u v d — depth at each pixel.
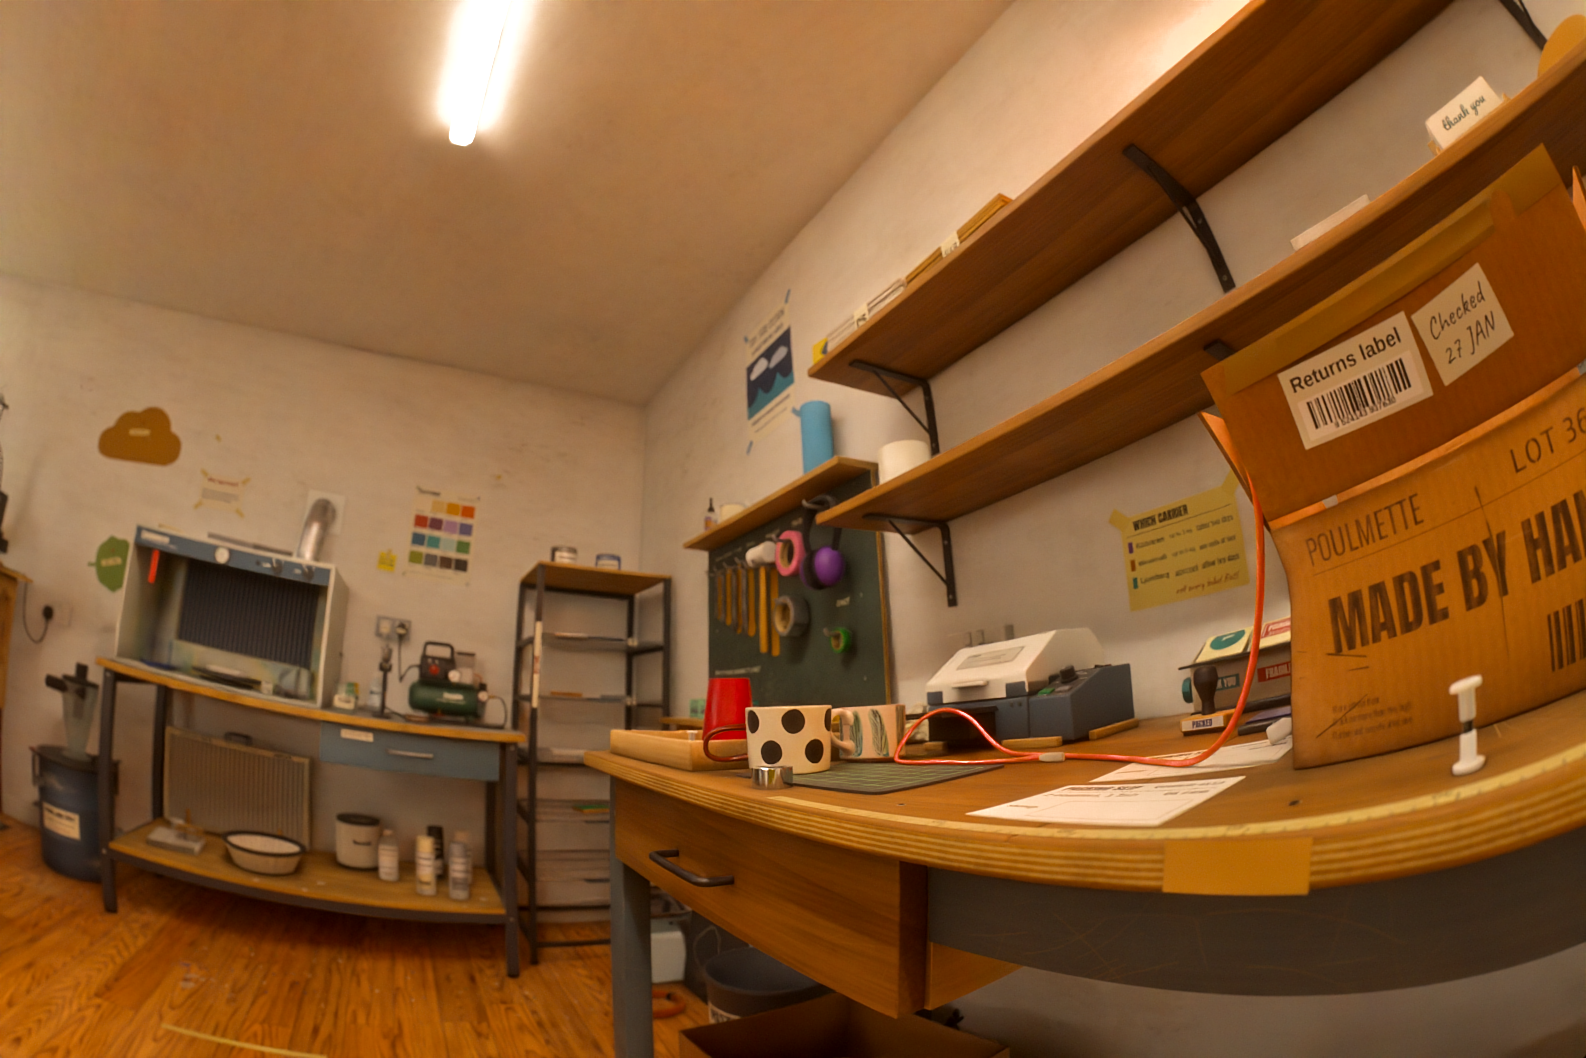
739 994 0.998
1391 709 0.189
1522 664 0.121
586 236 2.115
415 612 2.423
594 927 2.091
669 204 1.987
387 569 2.431
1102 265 1.022
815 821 0.415
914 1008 0.315
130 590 1.508
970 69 1.421
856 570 1.474
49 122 1.252
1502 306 0.150
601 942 1.774
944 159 1.478
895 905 0.348
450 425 2.801
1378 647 0.208
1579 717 0.066
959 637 1.141
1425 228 0.401
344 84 1.457
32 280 1.943
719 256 2.225
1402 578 0.204
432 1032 1.055
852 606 1.459
